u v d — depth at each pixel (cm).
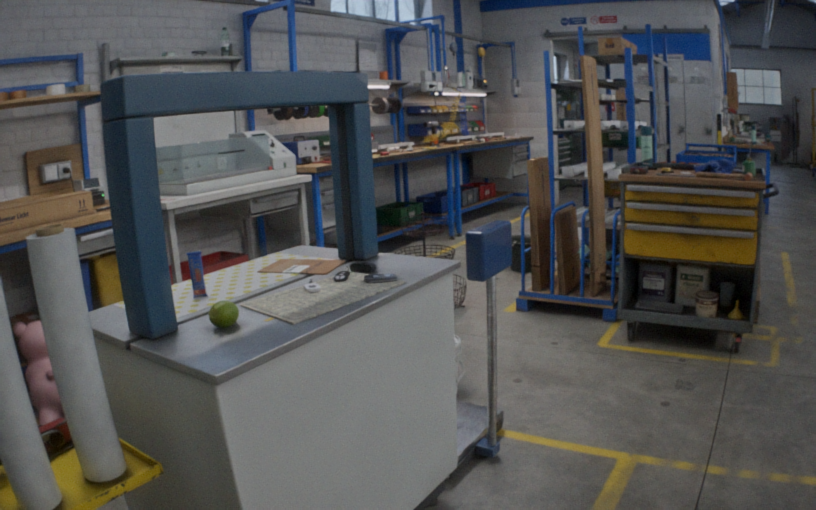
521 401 249.1
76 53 313.5
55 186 308.2
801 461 170.5
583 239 337.1
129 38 345.4
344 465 132.3
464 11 717.3
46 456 91.5
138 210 108.5
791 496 153.2
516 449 211.3
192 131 393.5
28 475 86.1
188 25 384.7
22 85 285.2
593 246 344.1
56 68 303.2
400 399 150.4
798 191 824.8
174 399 108.7
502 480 192.1
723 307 292.0
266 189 370.0
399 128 609.1
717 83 611.3
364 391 137.0
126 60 327.0
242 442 105.2
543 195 369.3
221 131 415.7
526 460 203.2
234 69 417.1
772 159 1300.2
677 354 279.7
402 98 603.6
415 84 602.6
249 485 106.9
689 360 270.9
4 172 283.0
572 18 690.2
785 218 608.8
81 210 259.6
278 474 113.8
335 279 150.1
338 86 156.1
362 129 166.4
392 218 557.5
